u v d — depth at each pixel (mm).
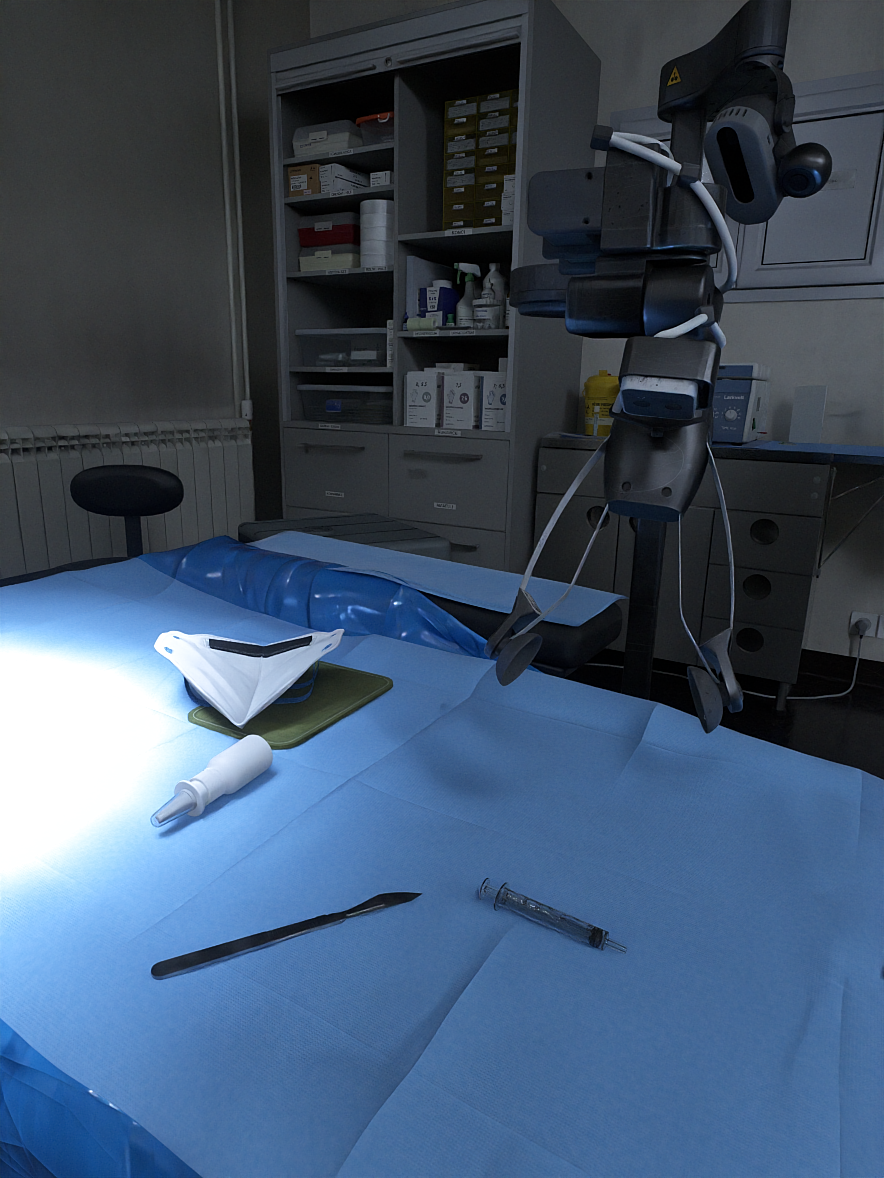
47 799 532
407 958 401
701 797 570
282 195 2826
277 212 2827
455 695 735
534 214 494
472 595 861
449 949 408
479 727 669
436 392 2743
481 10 2301
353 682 748
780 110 730
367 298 3402
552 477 2665
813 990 389
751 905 453
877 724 2448
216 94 2910
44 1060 349
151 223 2742
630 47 2692
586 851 499
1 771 569
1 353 2343
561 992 382
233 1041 347
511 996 379
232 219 3069
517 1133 310
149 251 2751
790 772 605
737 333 2723
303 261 2943
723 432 2402
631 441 483
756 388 2382
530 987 385
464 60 2715
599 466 2572
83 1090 336
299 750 617
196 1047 344
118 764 583
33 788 547
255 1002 369
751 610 2428
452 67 2777
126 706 687
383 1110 314
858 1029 367
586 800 559
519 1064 341
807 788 592
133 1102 328
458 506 2718
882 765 2178
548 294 871
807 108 2447
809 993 387
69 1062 345
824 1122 318
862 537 2667
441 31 2375
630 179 469
